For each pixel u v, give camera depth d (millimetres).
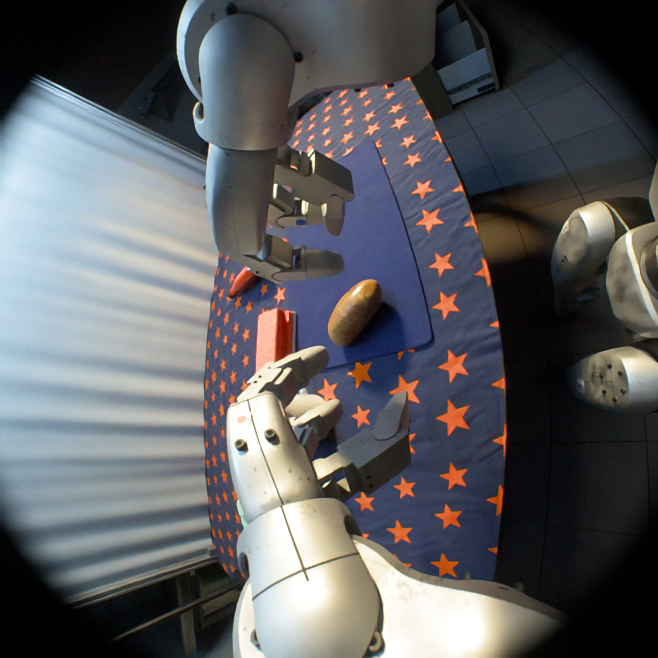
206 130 82
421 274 318
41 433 359
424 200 329
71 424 417
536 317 748
